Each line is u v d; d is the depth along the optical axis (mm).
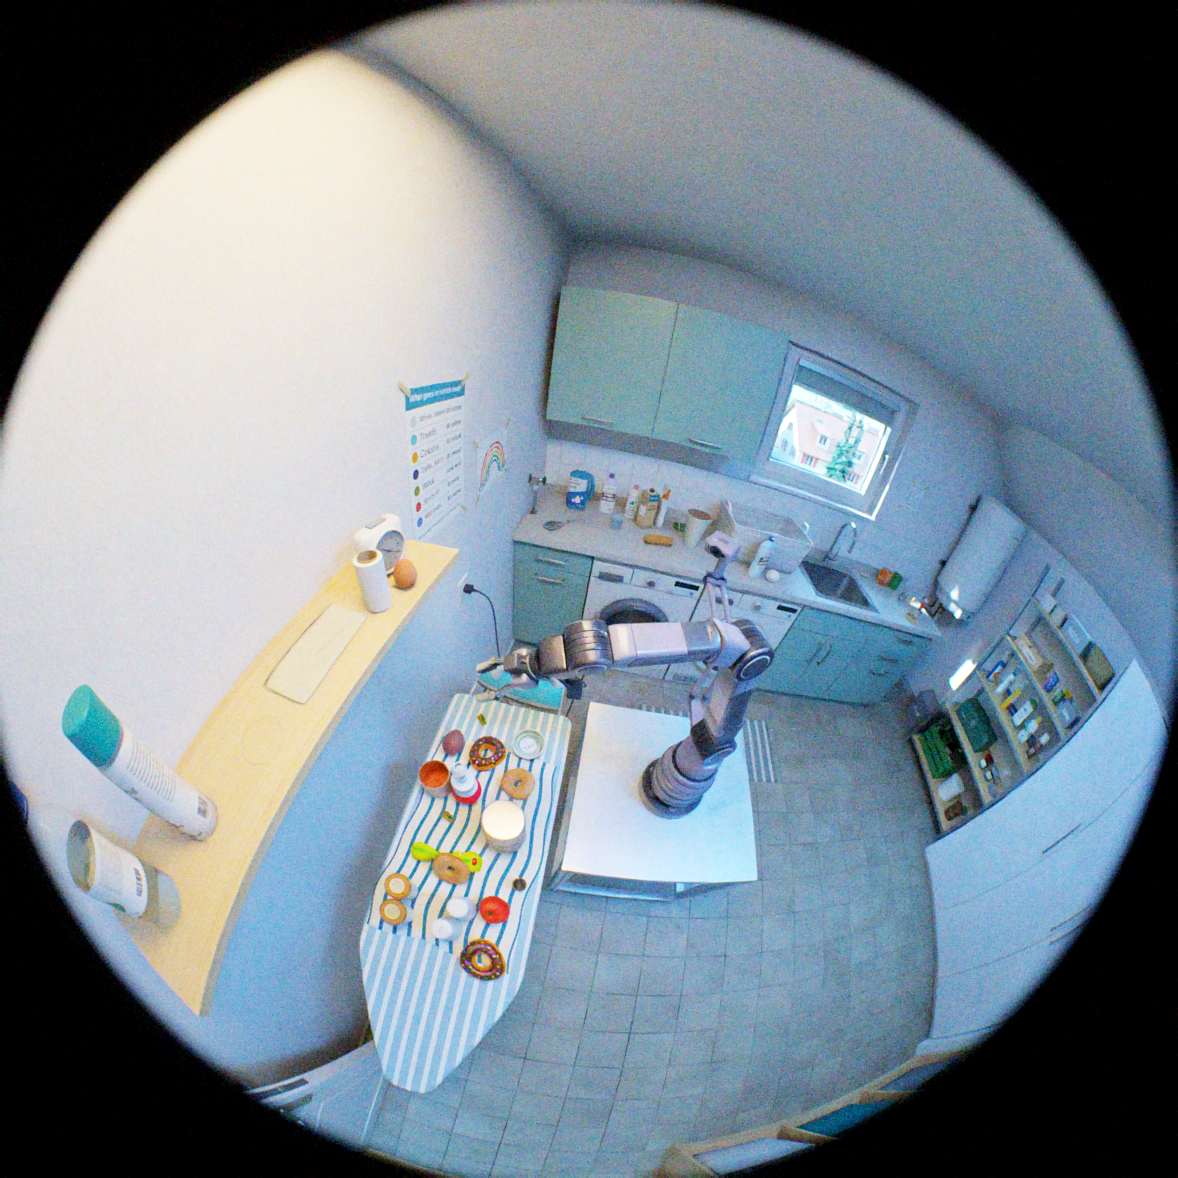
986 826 841
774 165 347
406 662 947
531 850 716
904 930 862
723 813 947
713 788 1016
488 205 583
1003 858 598
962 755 1531
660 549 1849
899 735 2043
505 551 1741
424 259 502
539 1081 470
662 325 1309
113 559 153
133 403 130
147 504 191
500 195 599
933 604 2011
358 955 619
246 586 378
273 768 297
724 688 605
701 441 1574
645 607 1912
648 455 2016
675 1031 700
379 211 321
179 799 168
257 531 383
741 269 1247
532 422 1648
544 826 769
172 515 232
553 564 1898
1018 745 929
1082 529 624
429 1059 243
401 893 505
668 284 1403
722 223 793
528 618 2169
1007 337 392
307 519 485
